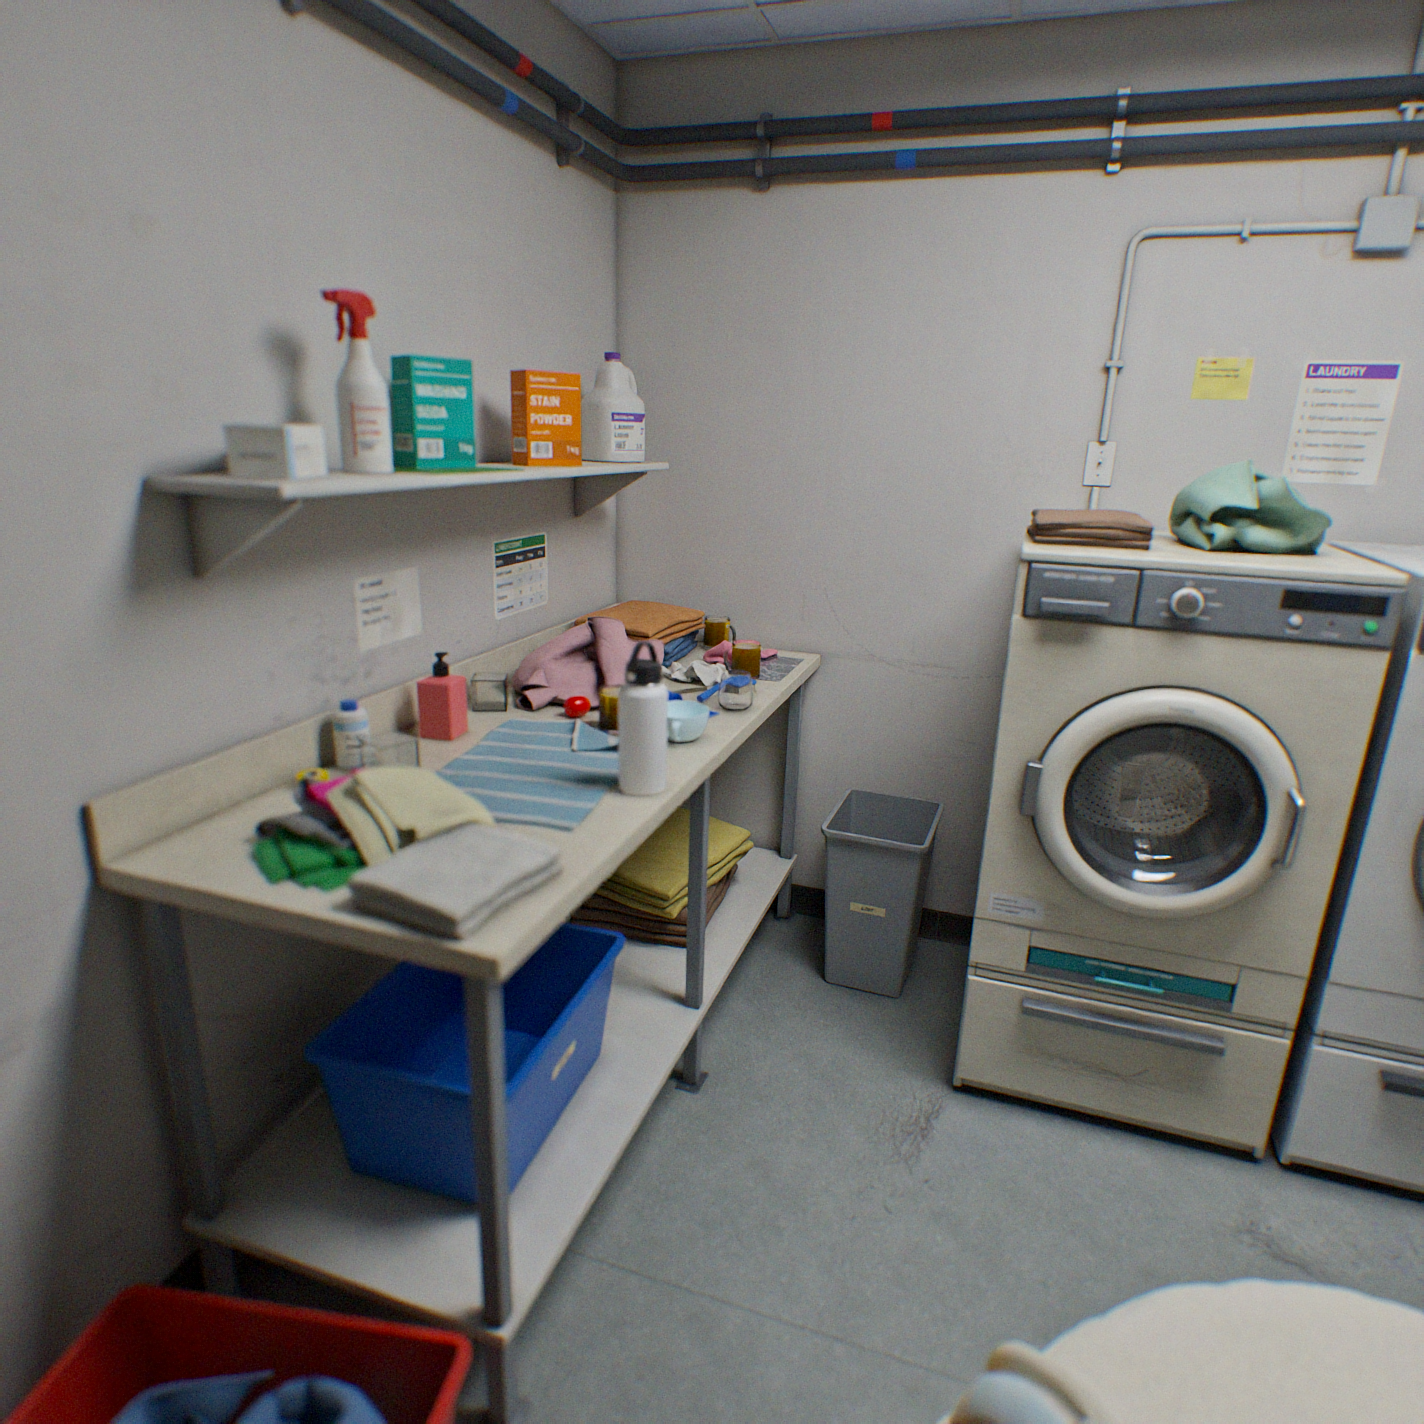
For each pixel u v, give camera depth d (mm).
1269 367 2325
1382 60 2101
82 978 1414
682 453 2872
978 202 2433
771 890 2837
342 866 1400
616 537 3018
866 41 2417
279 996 1819
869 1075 2371
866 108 2459
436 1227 1613
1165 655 1888
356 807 1451
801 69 2483
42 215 1222
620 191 2721
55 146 1226
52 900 1353
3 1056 1313
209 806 1577
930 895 3000
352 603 1877
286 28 1550
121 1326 1398
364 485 1488
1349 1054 1979
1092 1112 2231
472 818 1488
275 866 1396
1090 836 2033
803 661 2795
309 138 1625
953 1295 1770
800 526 2814
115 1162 1511
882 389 2634
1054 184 2368
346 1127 1674
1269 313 2295
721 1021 2567
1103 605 1871
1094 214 2358
